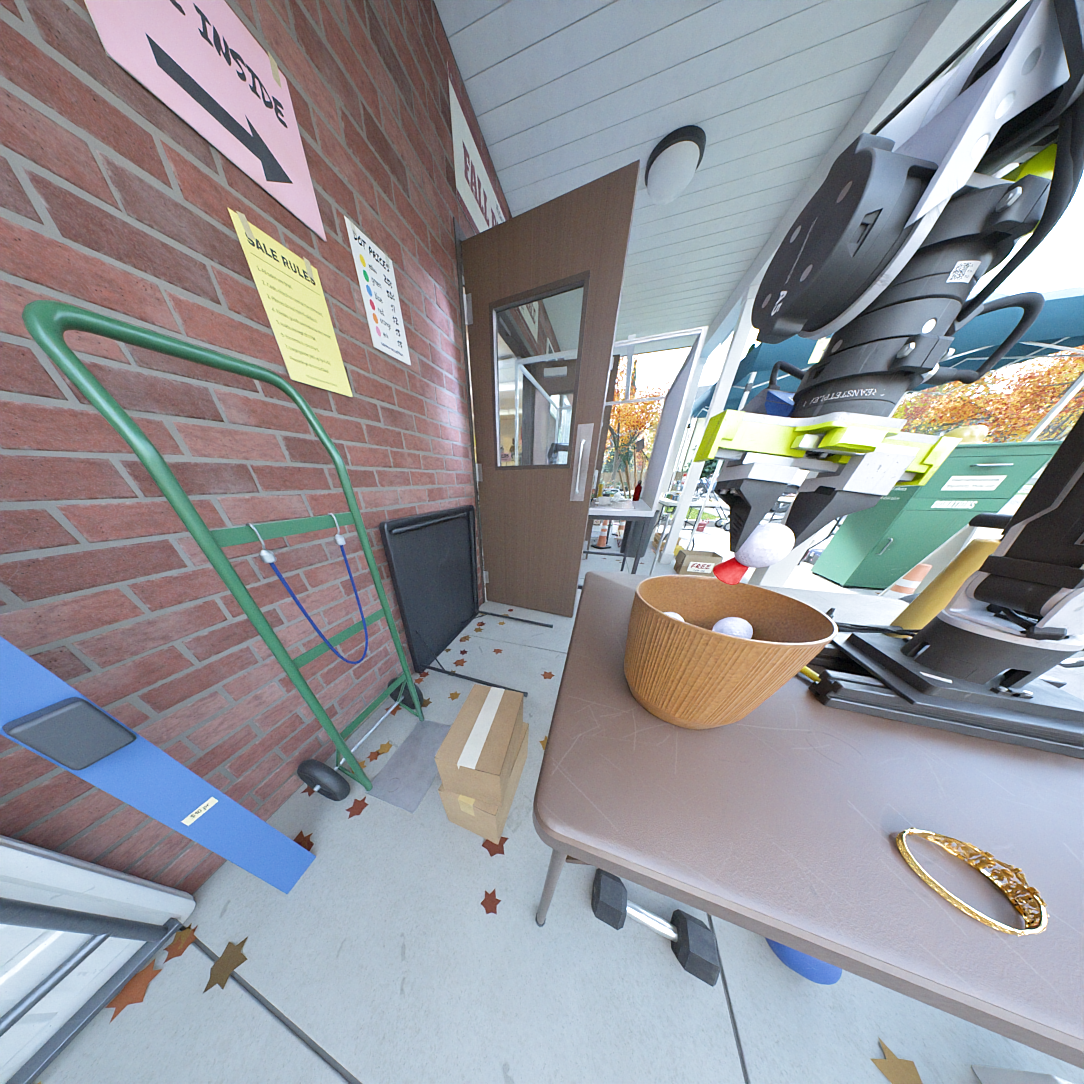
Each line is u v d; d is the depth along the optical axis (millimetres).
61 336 321
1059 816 243
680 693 289
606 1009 540
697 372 3362
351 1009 543
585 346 1244
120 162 439
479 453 1723
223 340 582
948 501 2051
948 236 140
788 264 164
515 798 899
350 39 714
